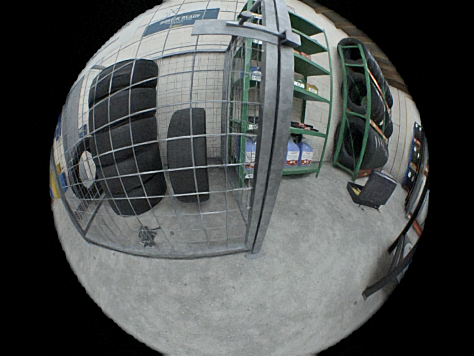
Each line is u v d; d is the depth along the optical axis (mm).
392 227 457
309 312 239
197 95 981
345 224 679
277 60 196
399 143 1294
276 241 630
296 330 167
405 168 1147
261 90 249
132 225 591
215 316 265
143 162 624
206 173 598
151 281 336
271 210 416
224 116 1138
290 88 235
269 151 312
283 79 221
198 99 1029
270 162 332
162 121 1026
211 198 930
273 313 278
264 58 197
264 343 132
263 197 394
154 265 419
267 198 382
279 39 158
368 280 226
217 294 365
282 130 287
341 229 647
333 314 169
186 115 556
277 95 249
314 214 803
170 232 625
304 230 685
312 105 1316
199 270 460
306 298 314
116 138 419
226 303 329
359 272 317
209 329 199
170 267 439
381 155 1075
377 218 641
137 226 597
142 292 260
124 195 566
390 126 958
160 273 393
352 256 437
